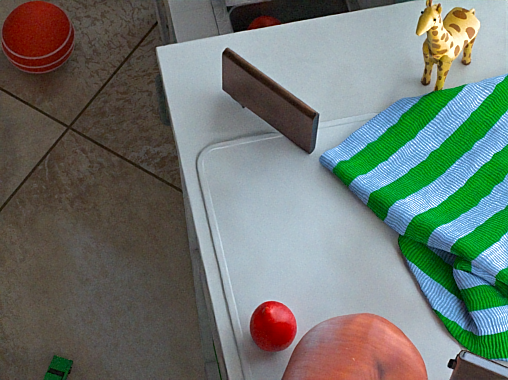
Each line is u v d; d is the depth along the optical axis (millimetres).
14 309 1908
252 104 1105
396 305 1031
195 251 1472
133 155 2037
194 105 1129
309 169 1094
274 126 1105
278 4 1569
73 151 2042
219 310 1033
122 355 1870
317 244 1059
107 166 2027
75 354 1872
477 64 1147
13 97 2094
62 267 1941
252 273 1047
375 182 1073
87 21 2167
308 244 1059
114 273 1935
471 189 1076
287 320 987
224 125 1119
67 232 1971
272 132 1112
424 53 1088
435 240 1032
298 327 1023
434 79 1140
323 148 1104
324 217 1071
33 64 2044
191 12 1552
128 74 2113
